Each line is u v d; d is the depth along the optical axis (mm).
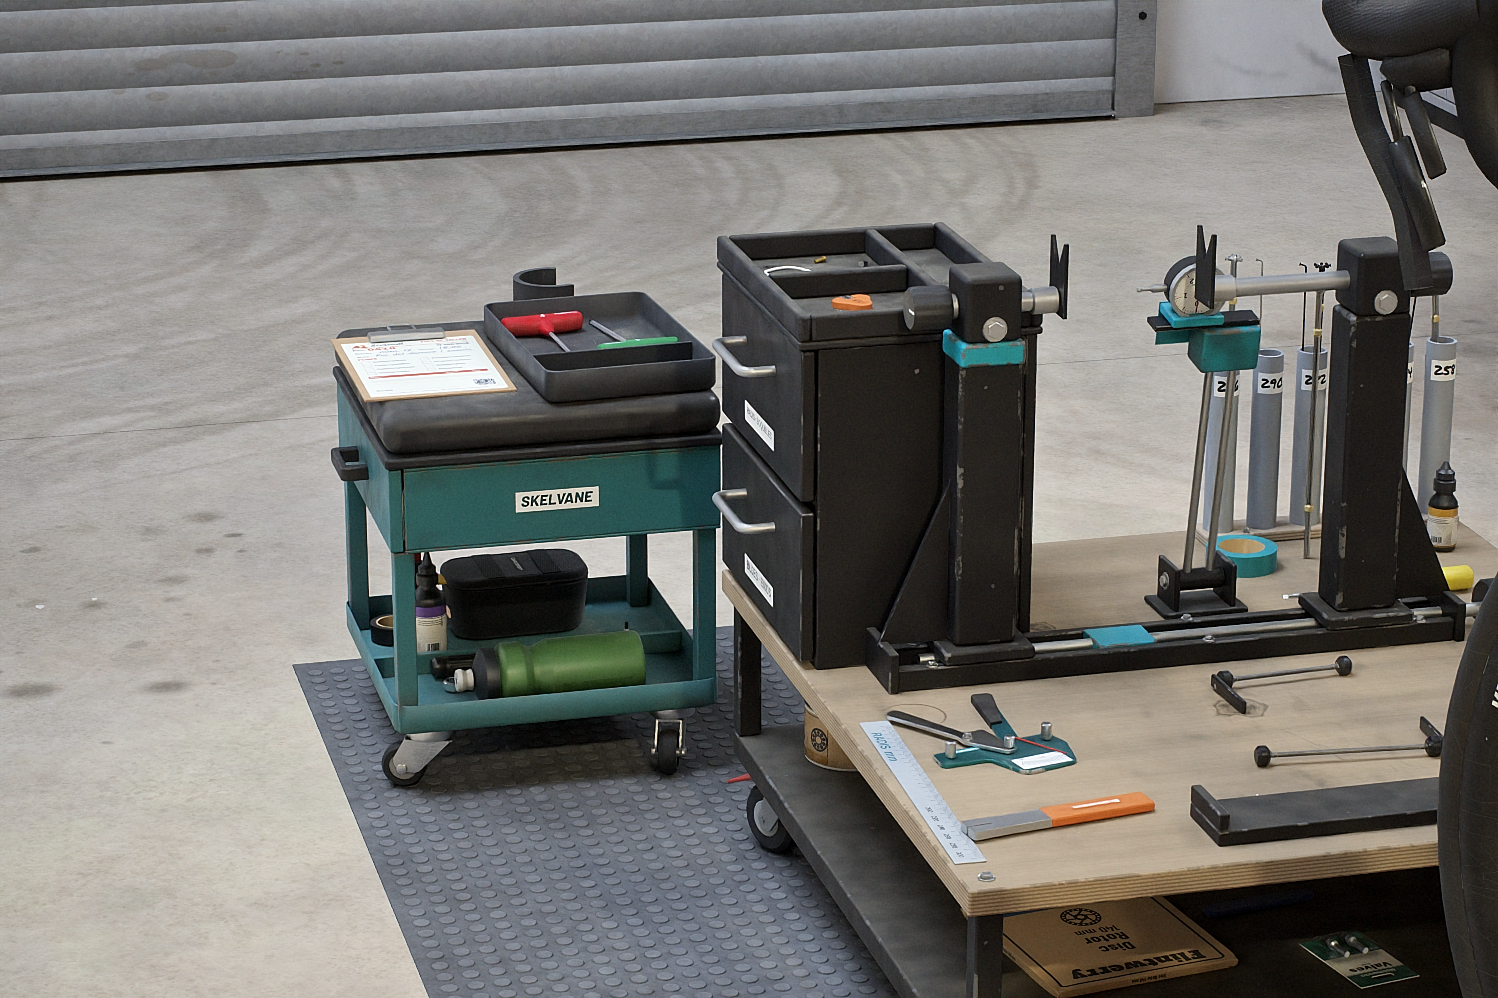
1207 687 3598
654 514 4065
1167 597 3796
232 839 4011
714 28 7126
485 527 4020
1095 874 3182
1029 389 3606
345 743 4259
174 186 6815
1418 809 3281
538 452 4006
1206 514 3997
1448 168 6975
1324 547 3708
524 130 7085
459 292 6125
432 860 3953
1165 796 3343
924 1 7218
